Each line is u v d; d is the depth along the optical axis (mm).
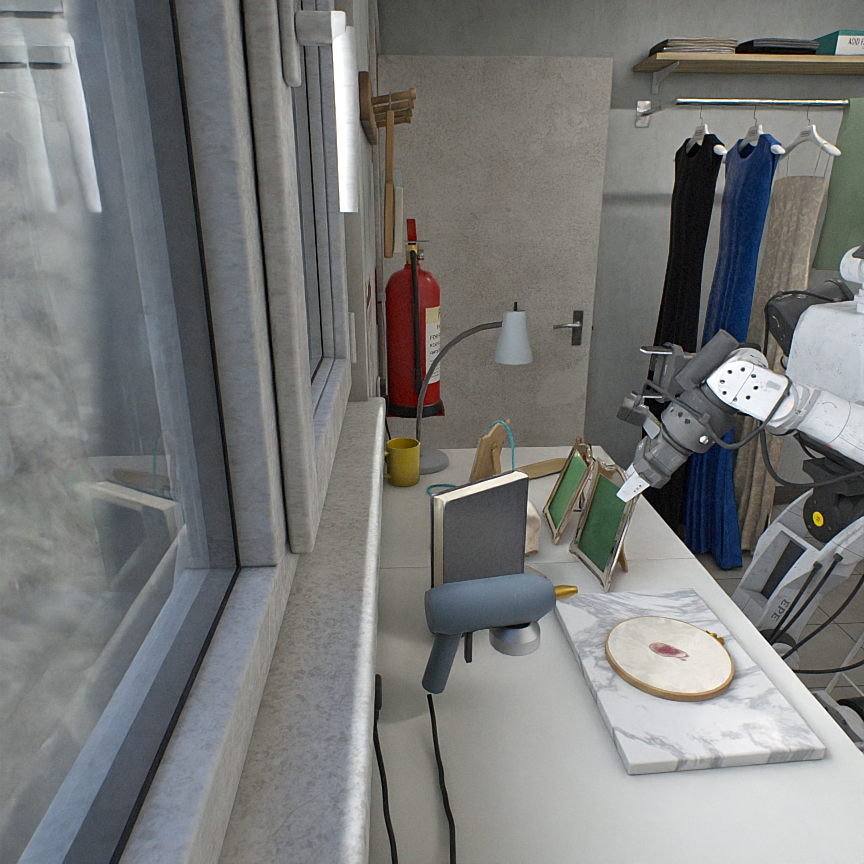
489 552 969
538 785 736
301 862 336
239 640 428
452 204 2581
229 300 441
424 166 2531
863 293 1197
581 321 2750
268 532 502
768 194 2383
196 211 416
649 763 744
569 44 2661
